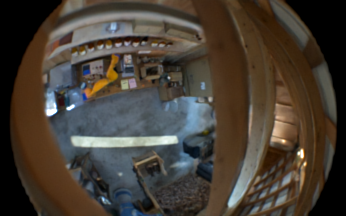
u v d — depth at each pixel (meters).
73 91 1.116
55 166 0.100
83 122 1.756
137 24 0.525
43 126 0.089
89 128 1.860
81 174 1.214
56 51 0.275
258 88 0.635
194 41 0.976
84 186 1.131
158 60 1.771
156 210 2.434
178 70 2.326
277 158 2.467
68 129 1.532
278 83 2.017
